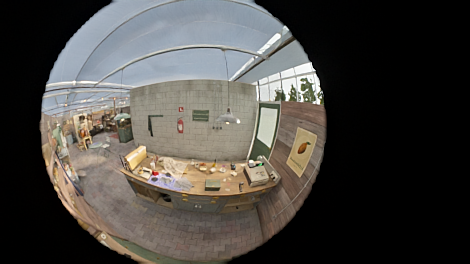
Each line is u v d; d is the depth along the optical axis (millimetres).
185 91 2646
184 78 2899
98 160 2361
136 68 1607
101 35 275
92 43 292
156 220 930
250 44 585
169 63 1614
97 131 5363
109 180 1648
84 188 890
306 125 283
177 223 913
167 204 1286
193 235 636
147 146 3512
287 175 475
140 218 892
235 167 1221
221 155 2872
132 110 3275
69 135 2525
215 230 674
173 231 726
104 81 1720
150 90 2895
